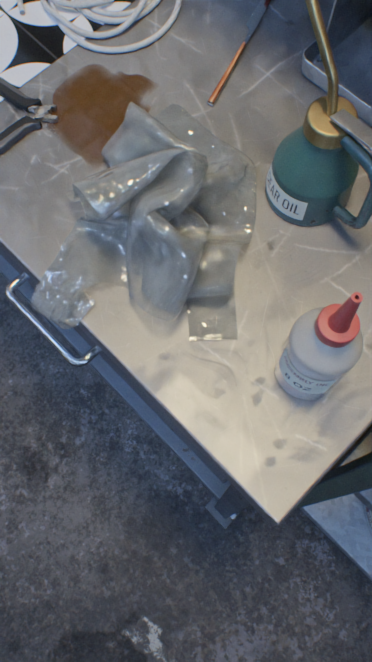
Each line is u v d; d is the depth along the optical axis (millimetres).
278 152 587
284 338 578
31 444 1445
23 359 1522
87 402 1479
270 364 569
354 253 609
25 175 650
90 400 1480
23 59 704
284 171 577
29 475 1419
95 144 661
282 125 667
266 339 578
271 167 600
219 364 570
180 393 560
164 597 1322
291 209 601
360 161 516
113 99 682
